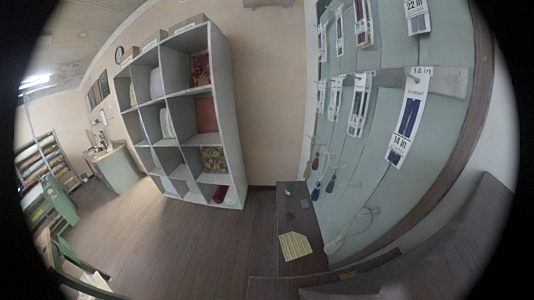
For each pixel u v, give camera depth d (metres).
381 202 0.206
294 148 1.340
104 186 1.228
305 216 0.679
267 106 1.133
